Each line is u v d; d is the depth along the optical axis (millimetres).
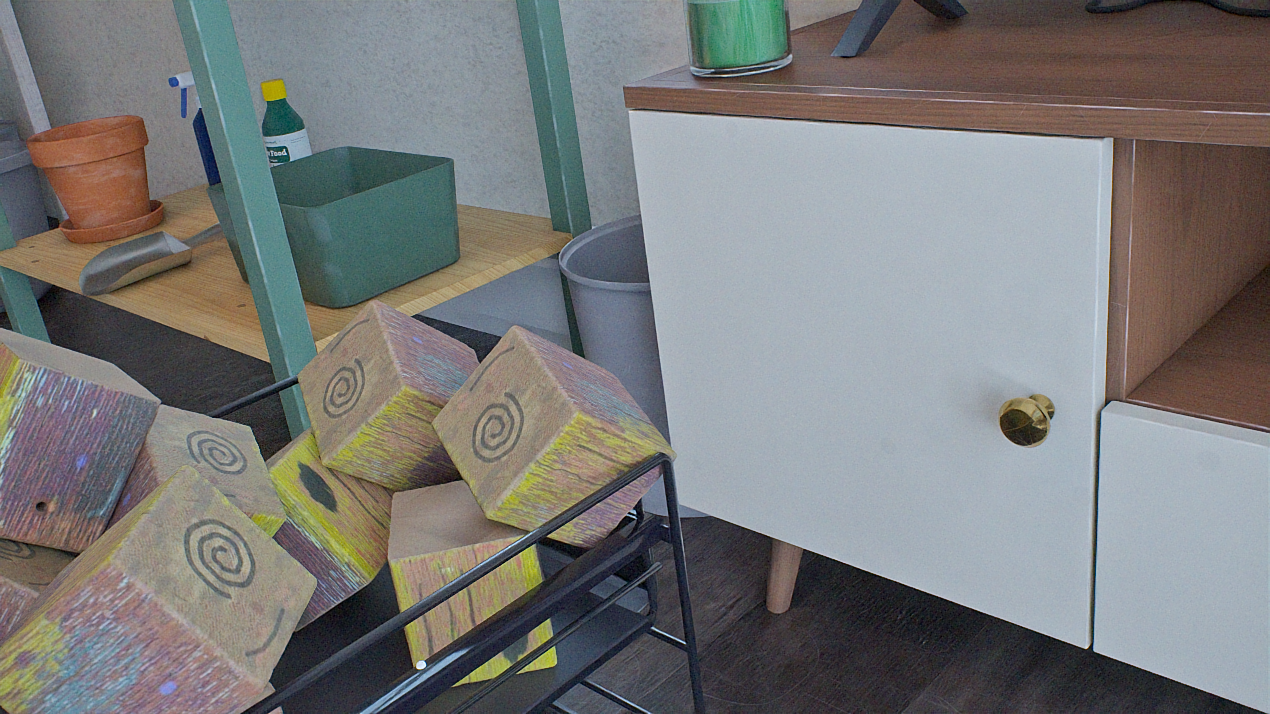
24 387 498
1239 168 827
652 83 911
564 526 554
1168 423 715
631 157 1514
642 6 1406
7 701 401
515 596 557
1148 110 652
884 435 870
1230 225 836
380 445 609
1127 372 743
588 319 1224
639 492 567
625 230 1362
